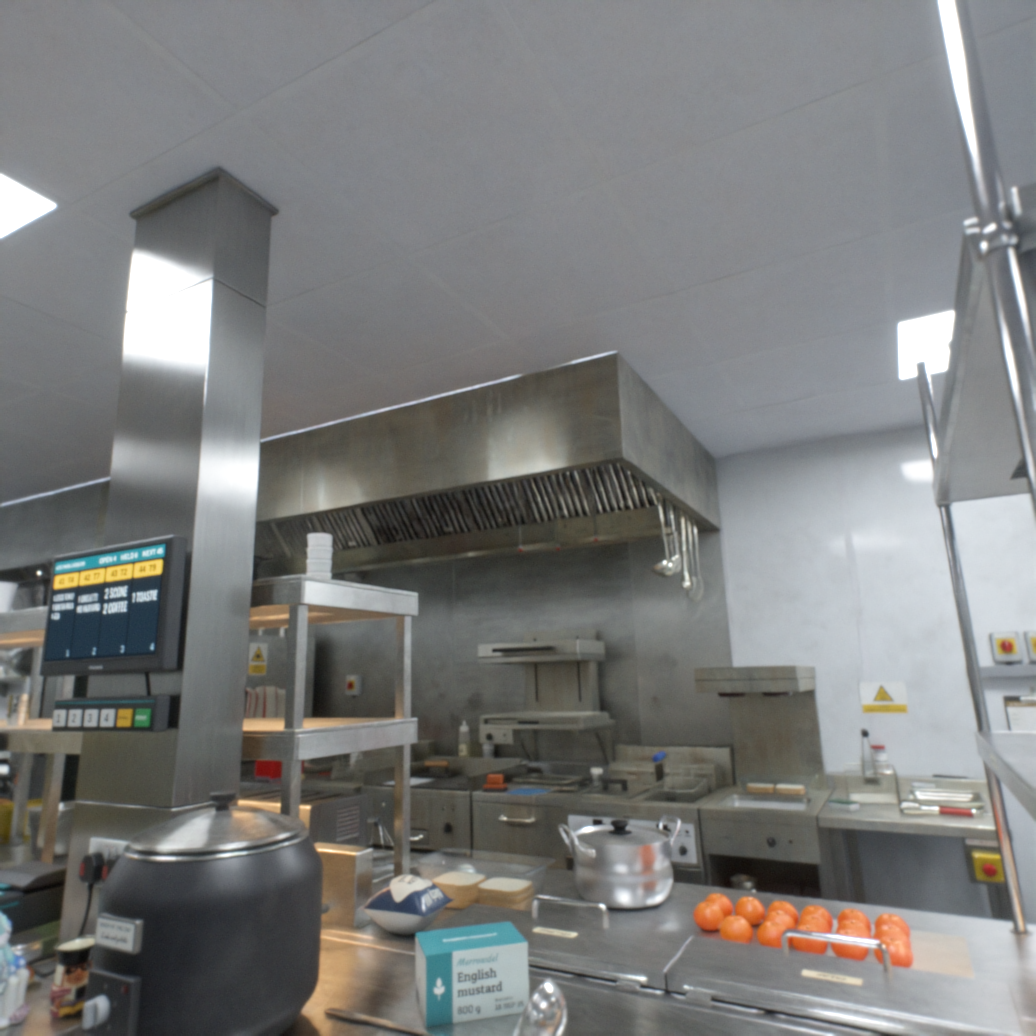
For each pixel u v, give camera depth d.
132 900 1.030
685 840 2.915
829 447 3.737
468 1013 1.135
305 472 3.345
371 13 1.312
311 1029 1.122
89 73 1.427
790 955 1.277
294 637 1.572
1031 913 3.014
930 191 1.837
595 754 4.030
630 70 1.446
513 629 4.430
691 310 2.391
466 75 1.448
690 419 3.400
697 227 1.952
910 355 2.786
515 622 4.432
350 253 2.028
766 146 1.663
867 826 2.621
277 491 3.412
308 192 1.775
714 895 1.587
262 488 3.467
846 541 3.611
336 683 5.027
